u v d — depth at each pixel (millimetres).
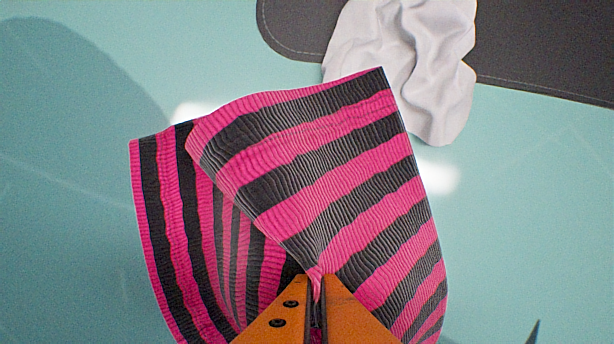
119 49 210
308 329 96
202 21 212
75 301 217
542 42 220
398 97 219
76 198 214
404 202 176
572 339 239
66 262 216
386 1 205
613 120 231
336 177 157
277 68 216
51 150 211
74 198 214
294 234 124
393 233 164
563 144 229
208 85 215
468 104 212
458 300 231
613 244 236
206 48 213
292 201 130
